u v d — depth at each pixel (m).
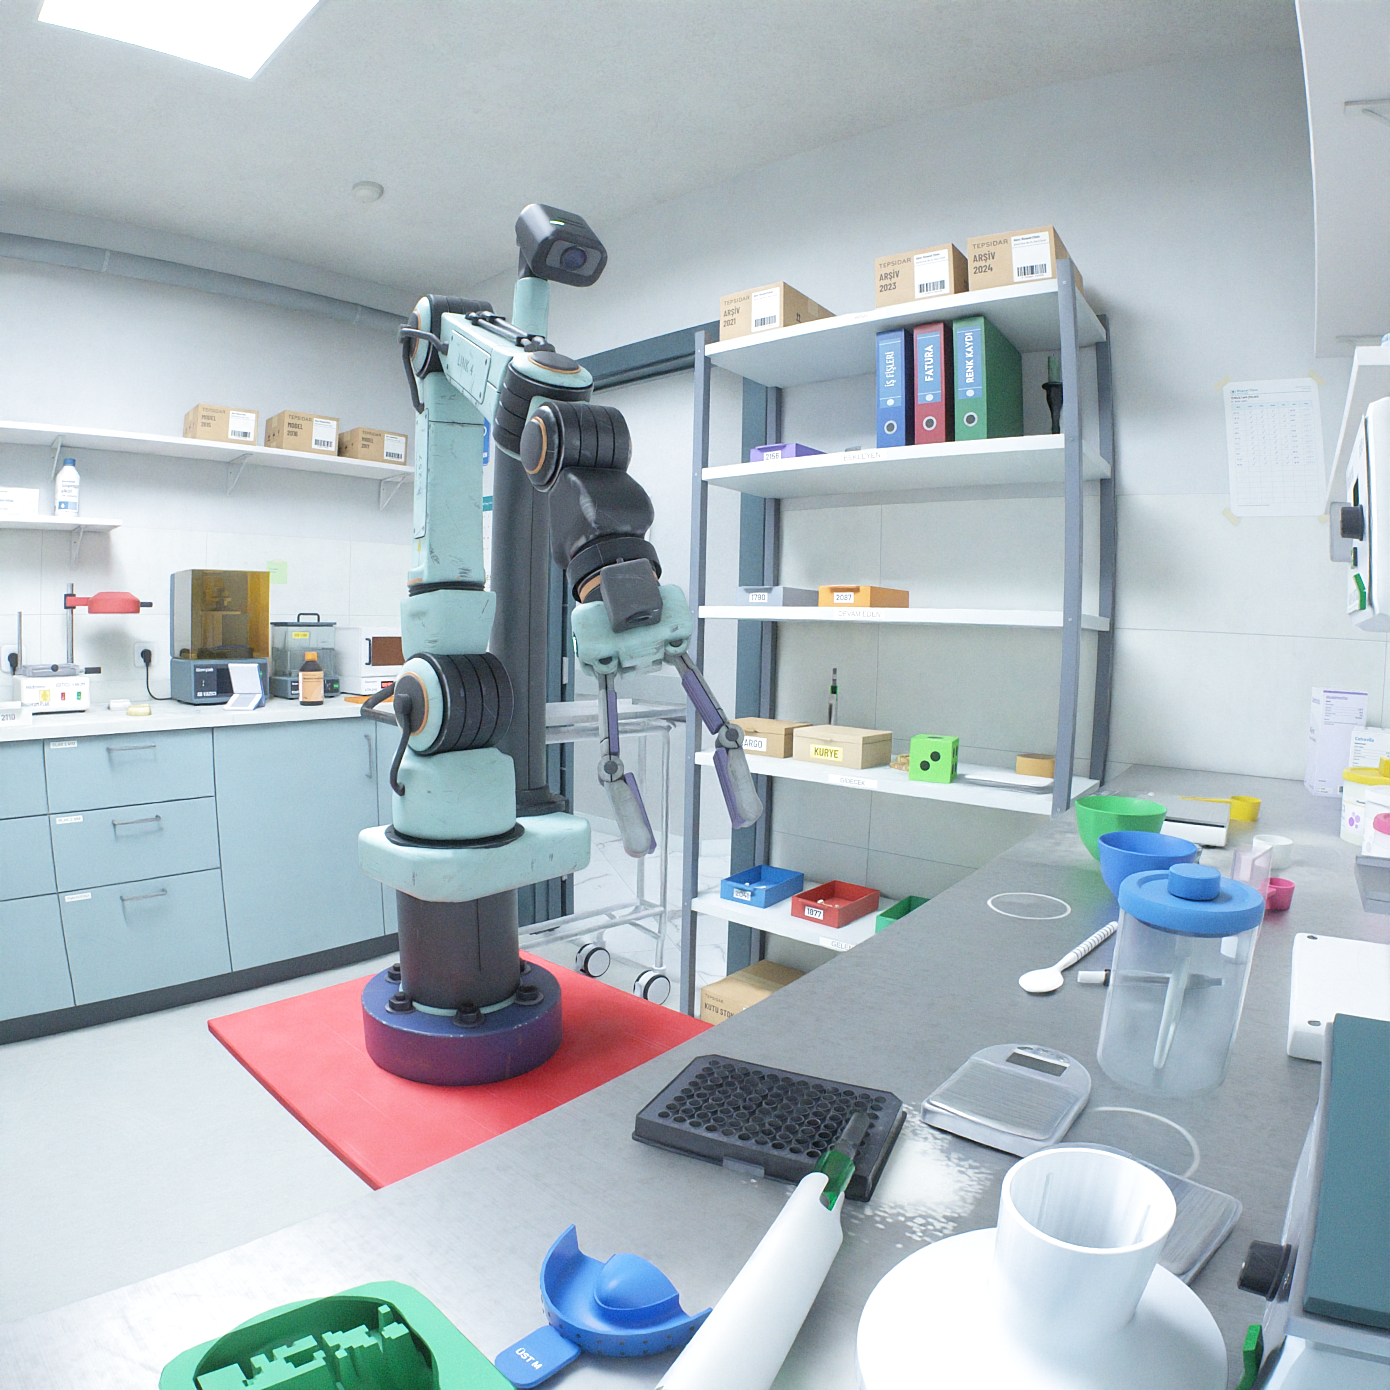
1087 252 1.668
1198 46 1.365
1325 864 0.863
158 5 1.216
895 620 1.690
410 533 3.337
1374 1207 0.167
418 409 0.606
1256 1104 0.388
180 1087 1.740
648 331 2.548
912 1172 0.364
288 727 2.377
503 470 0.705
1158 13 1.293
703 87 1.824
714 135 2.061
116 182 1.969
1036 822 1.850
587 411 0.413
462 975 0.610
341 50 1.565
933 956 0.653
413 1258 0.292
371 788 2.619
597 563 0.385
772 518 2.246
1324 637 1.419
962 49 1.572
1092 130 1.611
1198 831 0.972
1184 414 1.574
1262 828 1.068
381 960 2.700
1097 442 1.707
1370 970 0.500
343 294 2.958
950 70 1.664
